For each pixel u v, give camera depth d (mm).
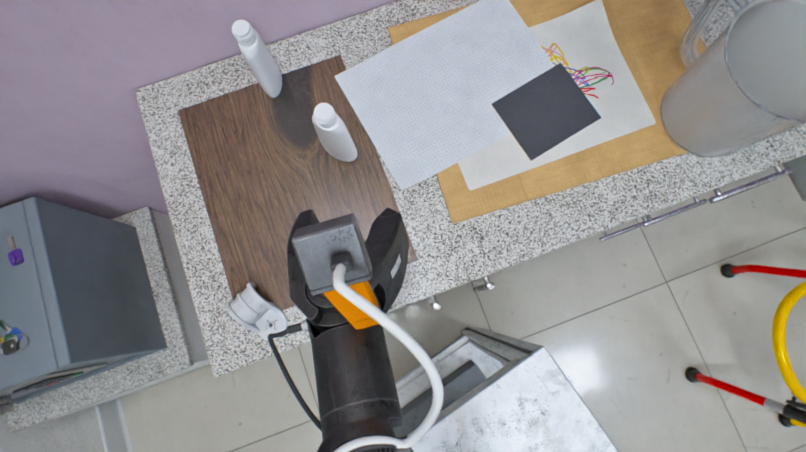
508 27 677
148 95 668
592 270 1457
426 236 624
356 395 335
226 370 593
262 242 622
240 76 672
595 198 632
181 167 646
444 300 1444
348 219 285
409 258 616
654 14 680
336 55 677
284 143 649
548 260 1465
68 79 608
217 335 601
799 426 1362
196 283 615
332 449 315
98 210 1013
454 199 629
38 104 631
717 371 1394
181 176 644
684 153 641
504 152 640
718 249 1466
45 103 635
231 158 646
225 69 675
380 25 686
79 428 1224
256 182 639
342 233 278
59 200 907
